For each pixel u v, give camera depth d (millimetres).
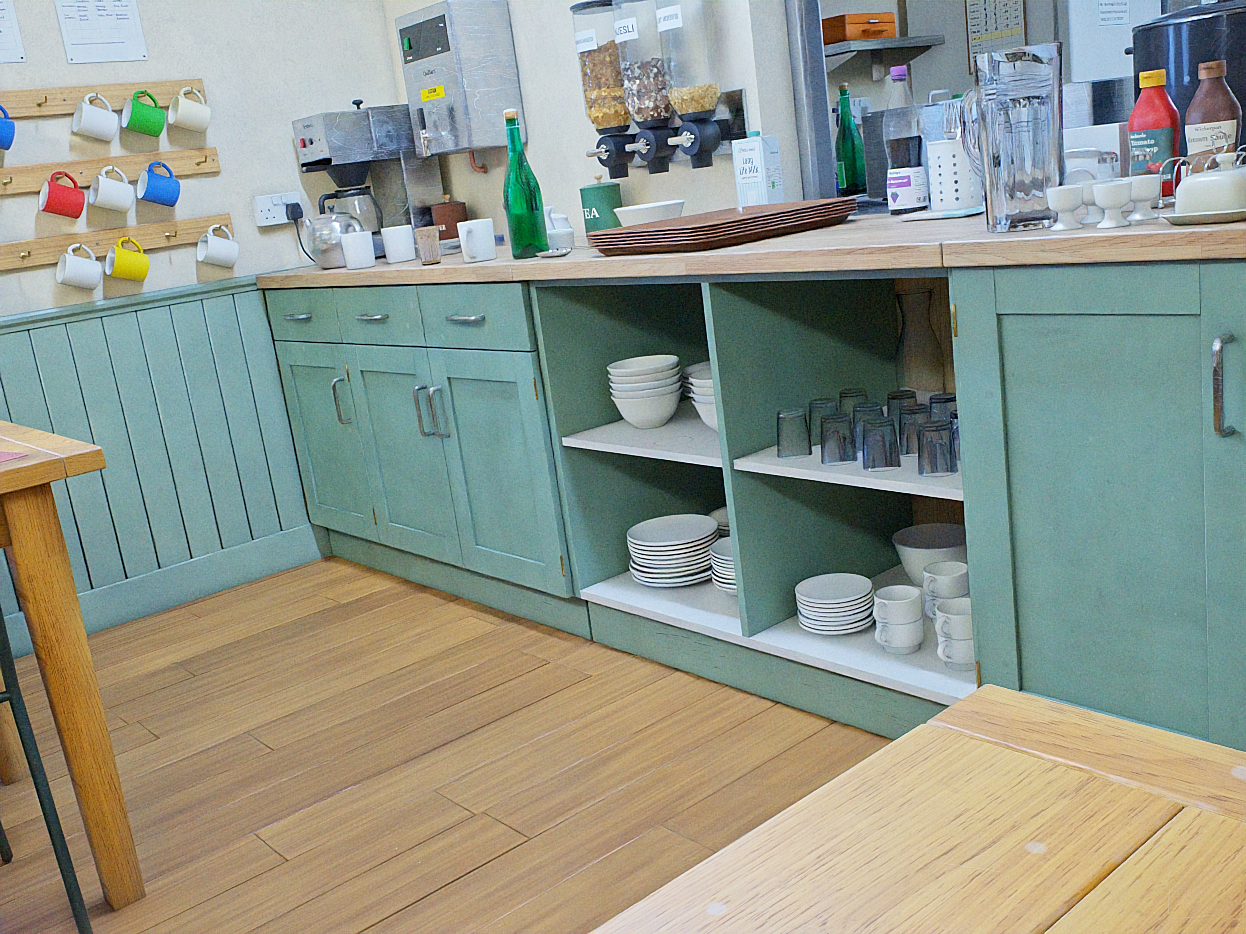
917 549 2481
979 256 1746
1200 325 1559
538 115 3378
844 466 2172
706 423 2532
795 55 2807
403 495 3320
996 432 1822
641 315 2851
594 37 2913
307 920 1899
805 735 2277
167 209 3462
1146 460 1661
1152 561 1692
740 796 2092
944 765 602
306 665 2968
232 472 3653
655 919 511
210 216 3526
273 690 2840
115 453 3428
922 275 1878
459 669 2813
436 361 2996
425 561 3410
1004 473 1829
